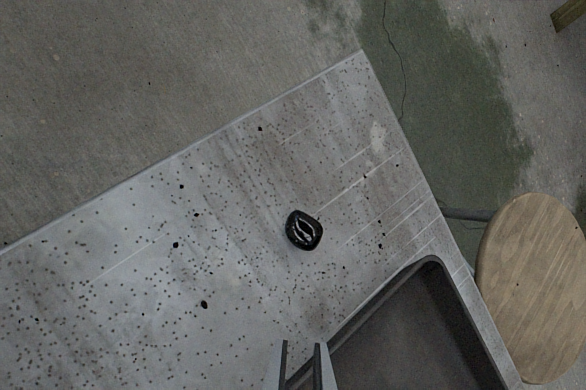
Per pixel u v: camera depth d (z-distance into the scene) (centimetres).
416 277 36.0
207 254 28.0
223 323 28.4
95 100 90.1
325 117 32.7
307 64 115.3
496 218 73.6
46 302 23.6
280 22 111.7
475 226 145.8
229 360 28.6
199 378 27.6
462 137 143.8
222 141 28.7
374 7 127.0
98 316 24.8
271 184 30.4
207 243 28.0
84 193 88.7
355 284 33.7
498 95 153.4
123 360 25.4
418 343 36.2
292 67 113.1
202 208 27.9
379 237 34.9
